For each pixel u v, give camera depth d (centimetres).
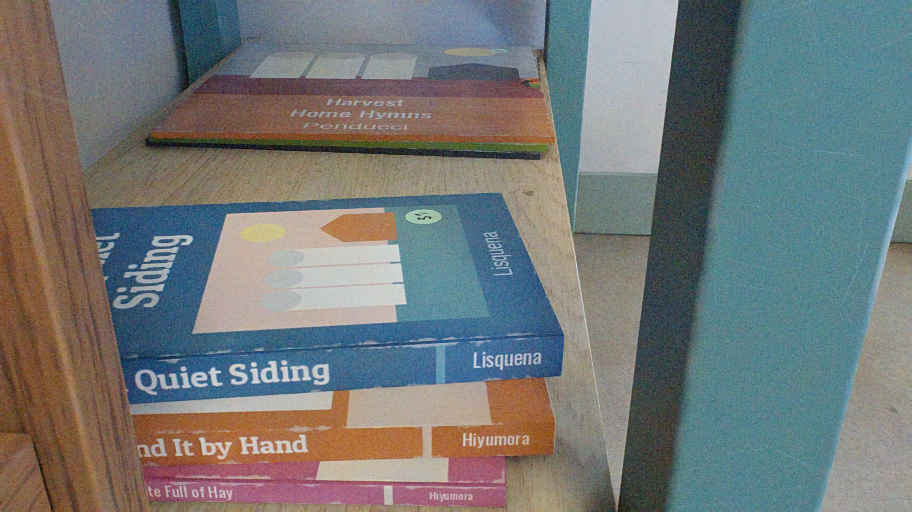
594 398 38.5
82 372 13.8
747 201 20.3
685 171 23.2
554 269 49.8
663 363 25.4
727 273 21.2
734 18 18.8
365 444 32.6
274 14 105.1
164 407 33.2
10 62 11.5
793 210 20.3
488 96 76.3
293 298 36.9
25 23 11.9
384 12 104.4
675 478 24.1
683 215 23.3
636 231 114.9
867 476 72.6
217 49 95.3
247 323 35.0
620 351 89.8
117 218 44.3
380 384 34.3
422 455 33.0
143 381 32.9
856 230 20.5
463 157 66.6
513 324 35.1
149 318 35.3
